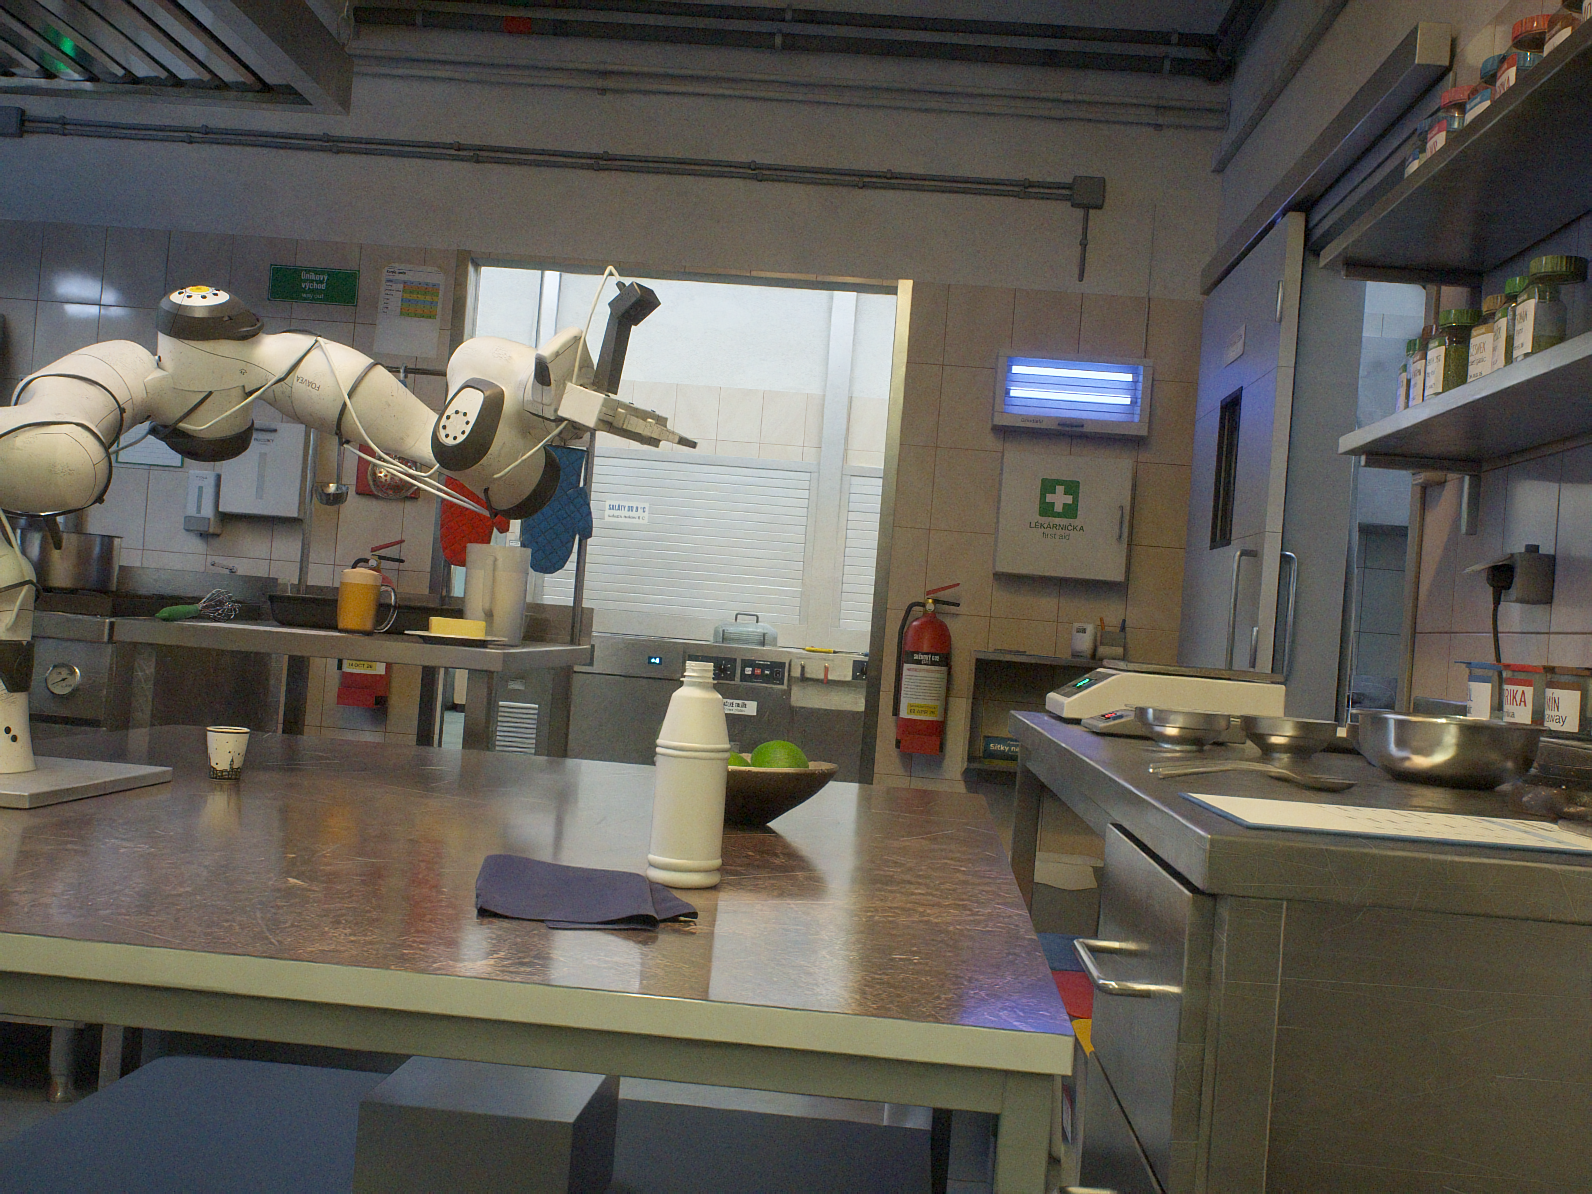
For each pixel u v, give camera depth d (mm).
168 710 3345
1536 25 2294
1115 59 5364
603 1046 1083
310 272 5561
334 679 5532
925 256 5464
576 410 1867
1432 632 2971
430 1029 1091
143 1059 2680
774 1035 1065
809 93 5445
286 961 1089
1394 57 3228
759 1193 2261
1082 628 5236
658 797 1506
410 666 5520
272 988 1089
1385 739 1823
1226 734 2290
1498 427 2367
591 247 5521
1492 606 2685
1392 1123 1170
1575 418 2233
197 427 2064
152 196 5600
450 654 3036
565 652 3618
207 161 5593
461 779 2246
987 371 5442
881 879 1645
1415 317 5376
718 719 1509
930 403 5450
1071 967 2558
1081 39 5395
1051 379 5423
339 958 1102
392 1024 1093
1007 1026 1060
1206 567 4797
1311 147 3860
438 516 5523
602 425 1865
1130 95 5440
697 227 5504
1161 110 5408
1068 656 5411
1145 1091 1299
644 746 7590
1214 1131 1141
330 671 5533
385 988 1084
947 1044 1057
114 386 1963
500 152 5543
